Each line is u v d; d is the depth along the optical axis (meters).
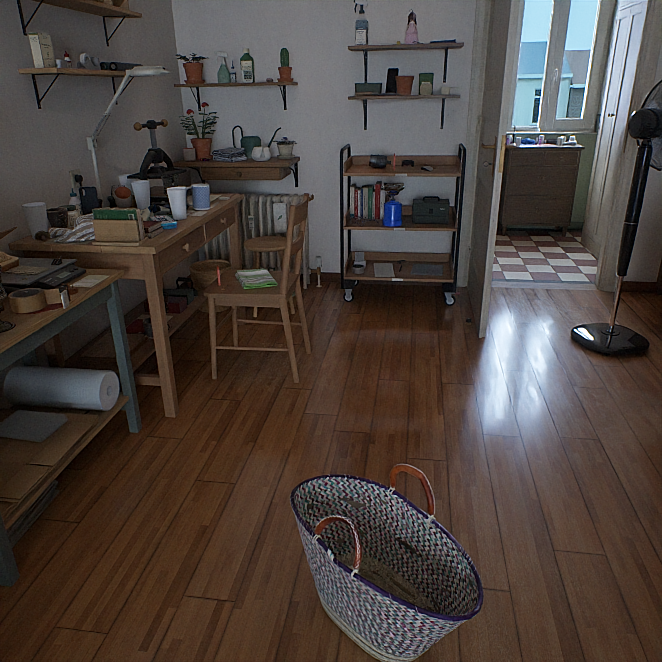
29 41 2.374
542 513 1.920
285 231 3.942
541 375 2.835
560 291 3.983
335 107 3.784
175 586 1.662
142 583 1.675
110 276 2.111
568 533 1.833
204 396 2.695
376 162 3.628
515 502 1.973
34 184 2.444
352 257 4.113
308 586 1.655
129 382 2.321
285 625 1.535
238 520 1.913
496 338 3.259
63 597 1.633
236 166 3.675
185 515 1.940
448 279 3.659
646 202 3.723
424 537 1.504
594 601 1.590
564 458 2.201
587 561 1.724
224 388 2.764
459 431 2.386
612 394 2.649
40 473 1.803
